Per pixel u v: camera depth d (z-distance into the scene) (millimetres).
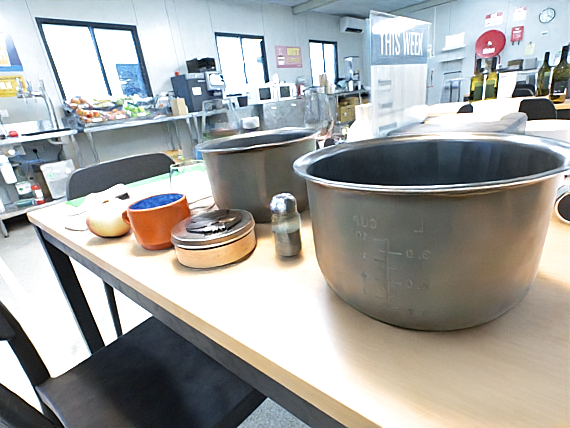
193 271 439
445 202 212
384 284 255
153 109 4386
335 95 7047
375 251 248
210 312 347
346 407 226
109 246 564
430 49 7673
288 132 693
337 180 406
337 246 277
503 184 193
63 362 1336
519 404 211
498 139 341
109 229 574
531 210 221
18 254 2588
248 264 439
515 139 325
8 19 3290
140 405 572
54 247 894
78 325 980
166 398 580
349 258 270
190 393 584
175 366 652
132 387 613
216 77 4659
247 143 712
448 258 227
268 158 512
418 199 216
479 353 253
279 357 274
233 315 337
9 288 2038
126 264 486
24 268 2308
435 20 7458
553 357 242
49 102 3349
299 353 276
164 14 4505
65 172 3406
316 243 322
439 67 7732
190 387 597
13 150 3053
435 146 395
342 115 7515
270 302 351
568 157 241
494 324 280
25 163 3564
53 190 3353
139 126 4464
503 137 339
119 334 1338
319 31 7232
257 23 5818
